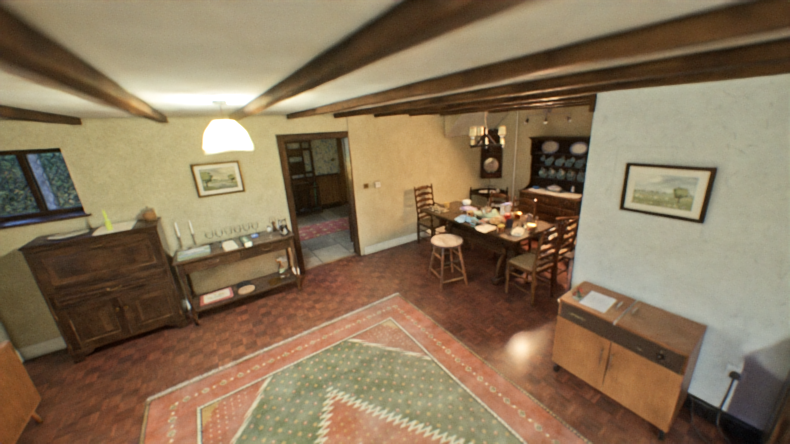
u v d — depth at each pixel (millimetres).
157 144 3111
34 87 1179
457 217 4177
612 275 2328
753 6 604
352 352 2768
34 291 2822
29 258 2485
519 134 5418
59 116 2314
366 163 4566
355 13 583
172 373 2630
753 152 1604
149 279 2993
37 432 2151
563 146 4777
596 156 2246
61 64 657
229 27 626
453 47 877
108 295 2833
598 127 2194
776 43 971
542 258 3190
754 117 1576
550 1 570
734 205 1704
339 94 1902
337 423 2105
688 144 1810
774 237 1605
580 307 2132
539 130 5087
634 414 2073
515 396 2246
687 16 683
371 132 4495
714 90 1675
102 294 2806
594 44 844
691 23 680
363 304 3525
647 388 1873
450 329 3022
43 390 2515
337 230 6151
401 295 3675
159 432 2102
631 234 2162
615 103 2076
